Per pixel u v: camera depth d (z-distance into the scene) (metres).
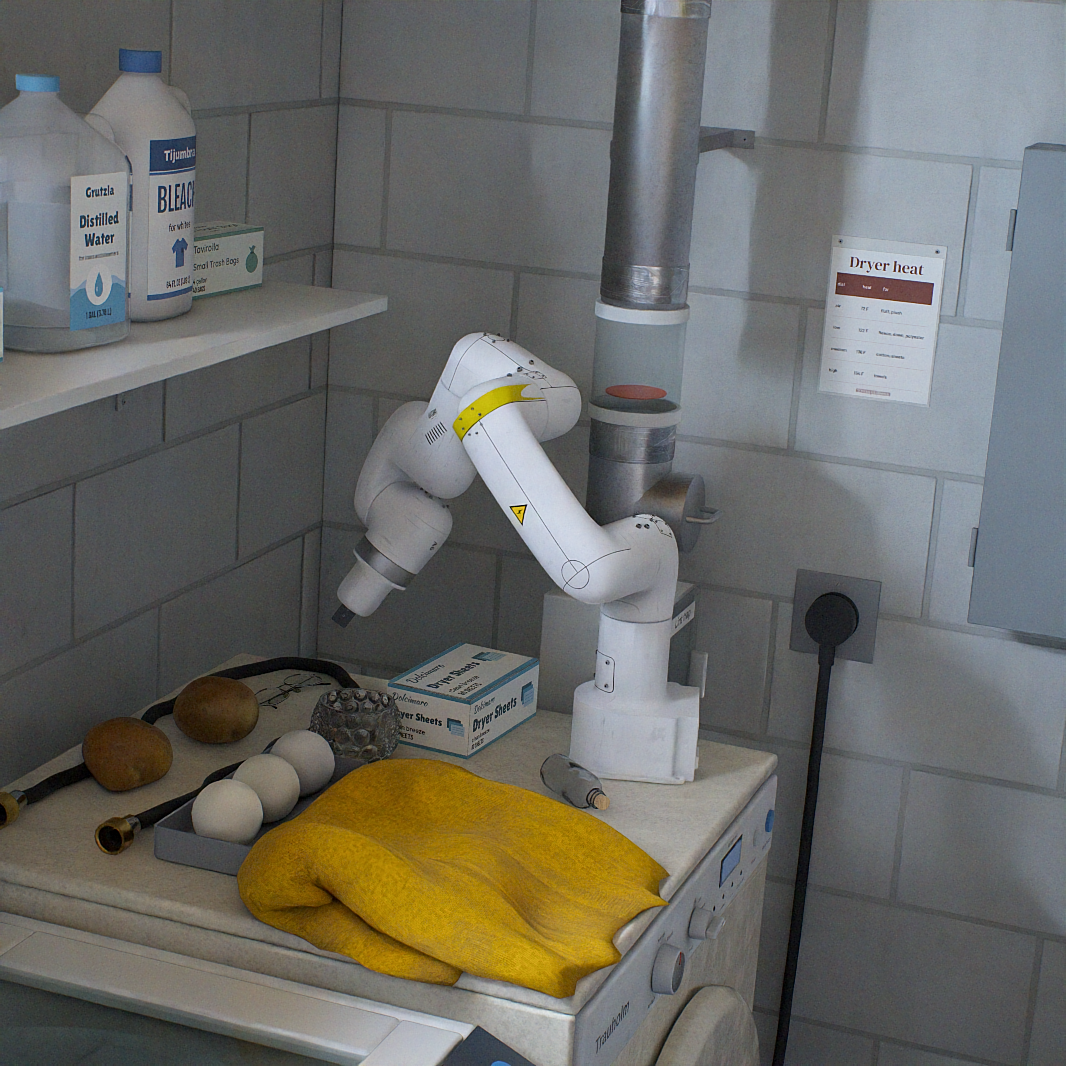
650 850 2.242
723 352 2.953
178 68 2.652
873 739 2.999
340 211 3.107
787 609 3.002
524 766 2.446
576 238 2.991
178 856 2.131
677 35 2.530
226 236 2.510
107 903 2.078
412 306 3.100
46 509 2.524
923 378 2.862
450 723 2.455
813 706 3.019
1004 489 2.752
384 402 3.149
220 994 1.952
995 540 2.770
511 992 1.942
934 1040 3.065
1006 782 2.950
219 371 2.864
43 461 2.503
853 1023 3.103
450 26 2.988
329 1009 1.938
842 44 2.807
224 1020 1.915
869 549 2.942
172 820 2.169
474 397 2.358
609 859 2.151
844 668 2.991
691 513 2.688
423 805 2.178
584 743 2.439
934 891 3.017
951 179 2.796
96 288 2.149
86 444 2.584
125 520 2.695
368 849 1.991
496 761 2.455
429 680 2.491
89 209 2.118
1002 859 2.972
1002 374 2.721
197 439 2.836
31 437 2.473
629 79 2.558
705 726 3.087
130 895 2.067
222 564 2.954
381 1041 1.891
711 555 3.024
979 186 2.785
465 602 3.174
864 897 3.059
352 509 3.206
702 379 2.972
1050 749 2.914
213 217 2.787
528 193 3.002
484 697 2.469
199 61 2.696
